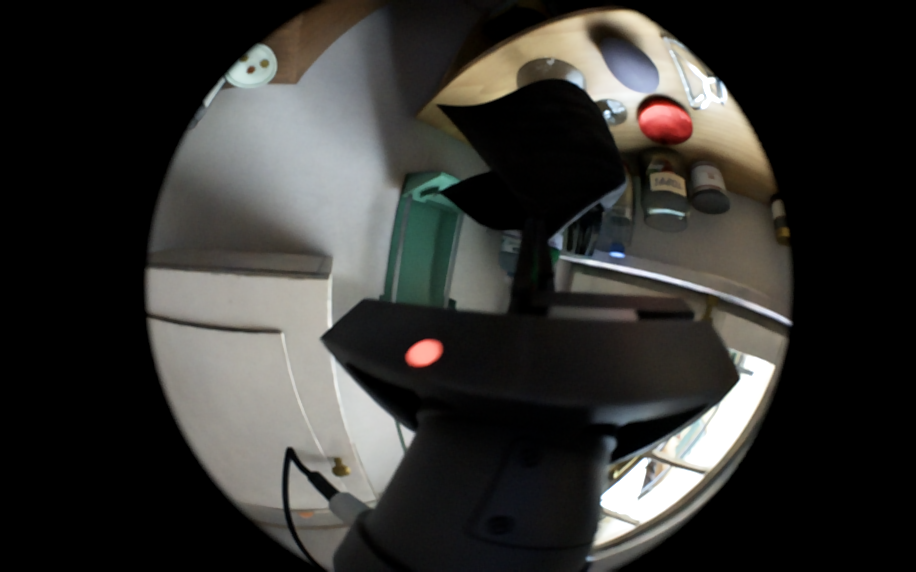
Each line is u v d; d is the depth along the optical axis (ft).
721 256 0.461
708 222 0.520
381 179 0.935
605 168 0.287
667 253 0.800
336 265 0.900
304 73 0.302
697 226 0.598
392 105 0.792
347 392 1.055
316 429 0.419
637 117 0.422
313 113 0.522
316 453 0.401
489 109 0.358
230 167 0.300
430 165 1.100
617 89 0.339
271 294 0.315
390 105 0.784
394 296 1.062
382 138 0.848
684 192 0.485
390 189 0.989
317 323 0.414
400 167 0.983
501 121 0.360
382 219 1.011
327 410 0.451
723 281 0.419
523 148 0.362
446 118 0.902
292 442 0.337
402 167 0.990
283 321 0.346
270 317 0.318
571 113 0.299
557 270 1.479
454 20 0.570
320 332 0.423
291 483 0.273
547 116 0.325
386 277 1.104
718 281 0.451
